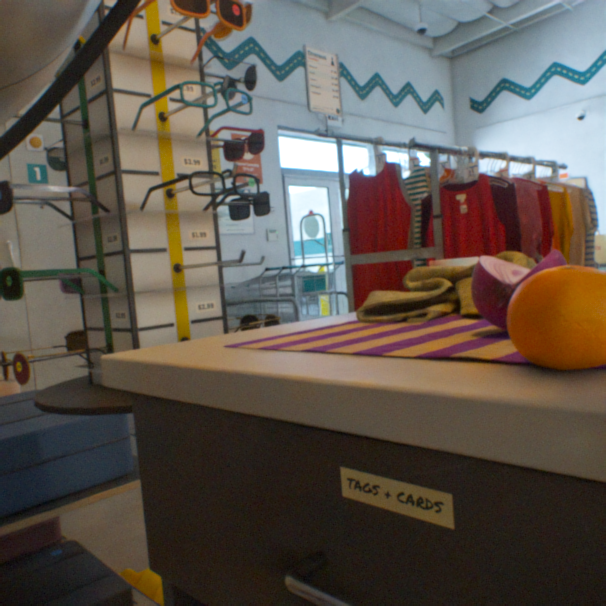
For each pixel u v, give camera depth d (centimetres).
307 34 737.1
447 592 30.0
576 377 27.8
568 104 846.6
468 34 878.9
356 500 33.9
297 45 724.5
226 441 42.6
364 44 816.3
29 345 352.1
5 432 128.0
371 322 60.1
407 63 888.0
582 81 831.3
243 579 43.0
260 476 40.2
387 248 283.0
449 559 29.6
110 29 19.1
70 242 369.9
